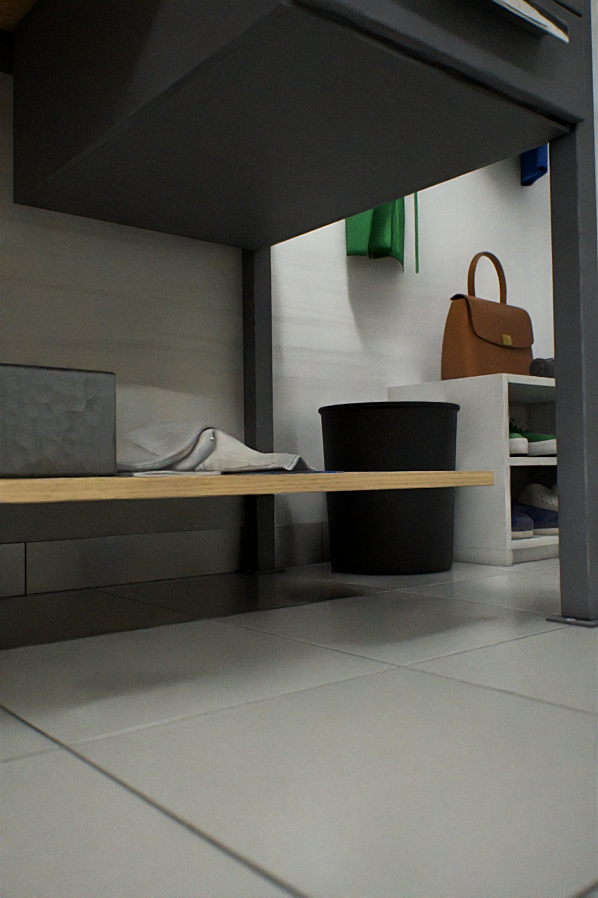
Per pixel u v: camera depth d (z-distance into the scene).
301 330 1.602
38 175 1.104
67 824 0.423
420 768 0.495
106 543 1.311
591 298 0.957
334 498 1.450
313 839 0.402
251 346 1.458
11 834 0.412
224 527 1.470
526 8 0.817
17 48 1.172
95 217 1.250
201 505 1.440
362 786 0.468
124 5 0.908
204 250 1.463
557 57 0.911
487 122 0.925
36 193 1.139
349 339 1.684
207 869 0.373
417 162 1.044
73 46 1.017
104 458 0.834
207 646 0.847
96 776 0.489
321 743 0.542
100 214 1.235
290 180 1.102
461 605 1.076
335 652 0.812
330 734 0.560
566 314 0.959
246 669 0.747
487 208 1.996
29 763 0.513
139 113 0.889
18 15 1.148
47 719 0.604
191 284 1.443
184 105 0.871
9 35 1.190
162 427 1.038
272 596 1.176
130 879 0.365
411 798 0.450
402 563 1.386
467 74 0.830
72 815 0.434
